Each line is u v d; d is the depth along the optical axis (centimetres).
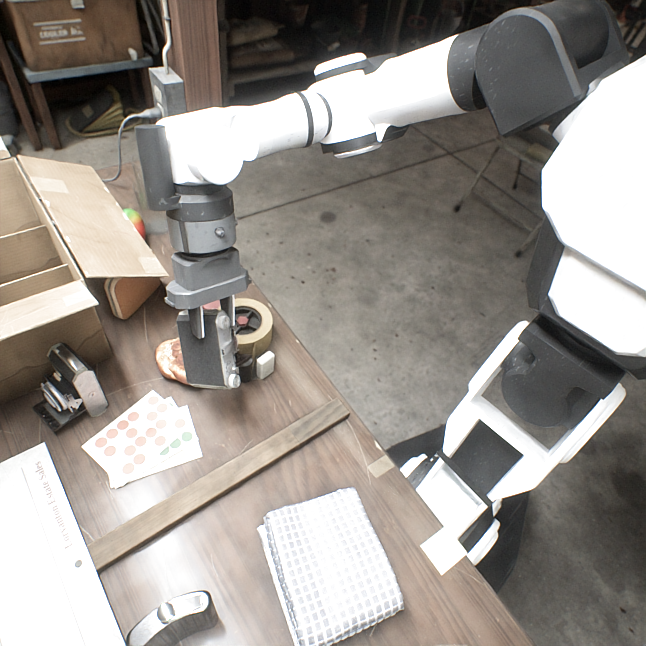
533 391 68.9
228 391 86.1
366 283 214.8
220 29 115.2
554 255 54.0
